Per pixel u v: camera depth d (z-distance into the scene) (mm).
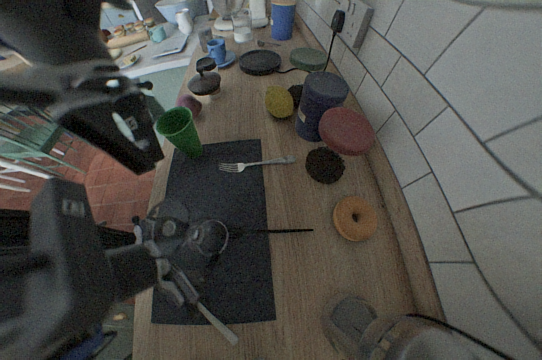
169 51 604
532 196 118
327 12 439
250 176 346
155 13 1730
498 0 131
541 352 123
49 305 52
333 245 289
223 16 694
